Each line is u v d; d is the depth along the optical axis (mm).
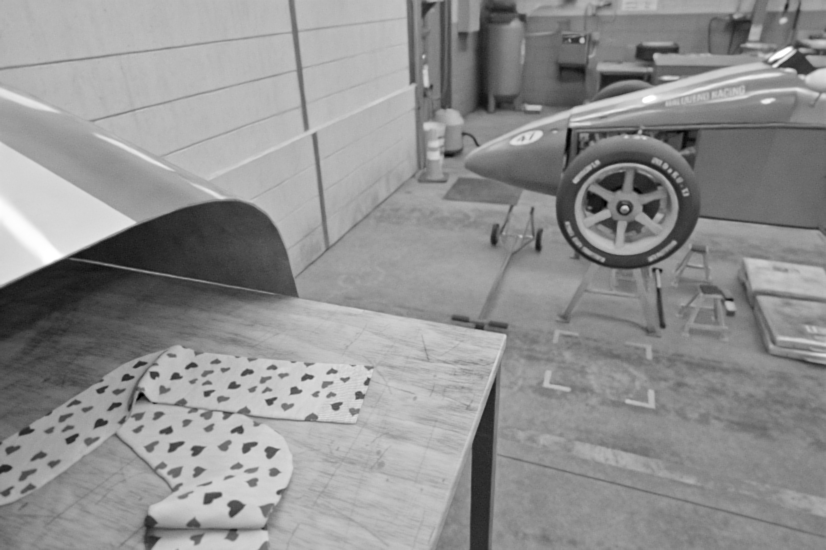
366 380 589
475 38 7148
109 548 418
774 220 2272
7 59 1554
